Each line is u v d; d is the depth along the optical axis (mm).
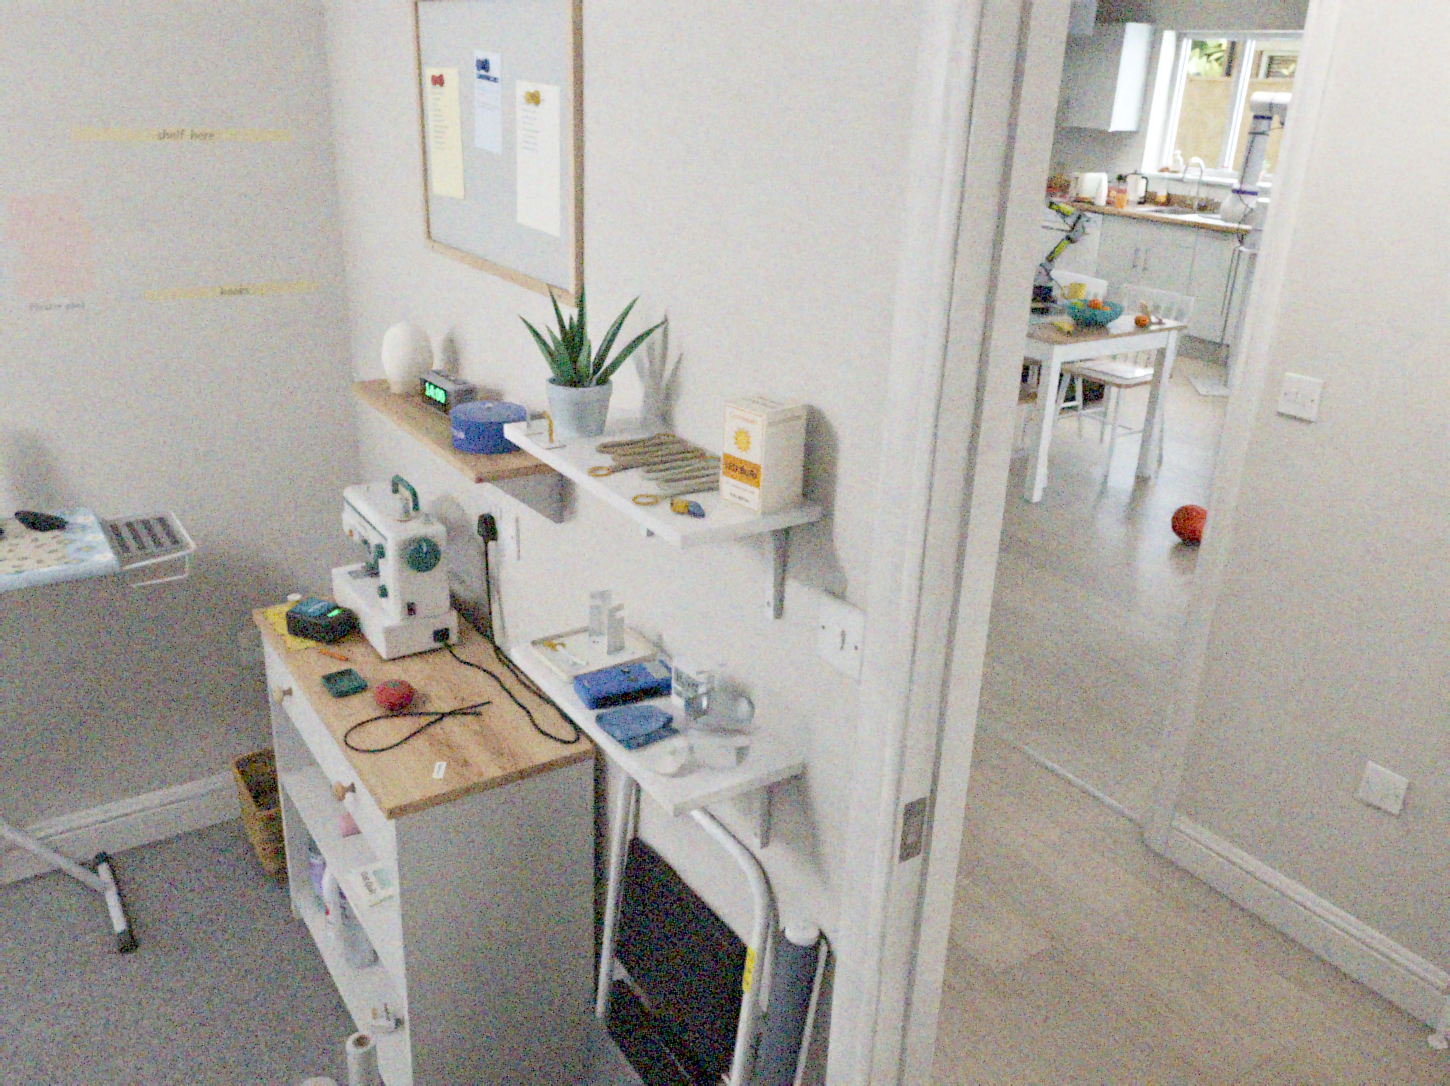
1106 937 2735
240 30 2479
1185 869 2980
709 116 1440
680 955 1805
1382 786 2522
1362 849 2595
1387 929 2581
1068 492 5613
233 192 2569
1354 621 2519
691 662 1585
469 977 2013
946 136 1111
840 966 1494
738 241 1435
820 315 1329
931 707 1332
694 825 1790
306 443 2830
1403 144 2278
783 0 1289
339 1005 2454
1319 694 2614
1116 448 6301
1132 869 2972
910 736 1328
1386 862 2555
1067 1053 2410
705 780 1462
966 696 1342
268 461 2795
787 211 1346
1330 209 2412
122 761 2838
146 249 2514
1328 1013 2545
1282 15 8047
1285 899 2759
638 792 1932
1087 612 4373
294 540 2891
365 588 2357
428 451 2490
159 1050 2332
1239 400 2634
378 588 2222
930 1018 1534
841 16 1217
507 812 1944
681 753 1517
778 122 1332
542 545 2082
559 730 2036
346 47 2473
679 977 1811
